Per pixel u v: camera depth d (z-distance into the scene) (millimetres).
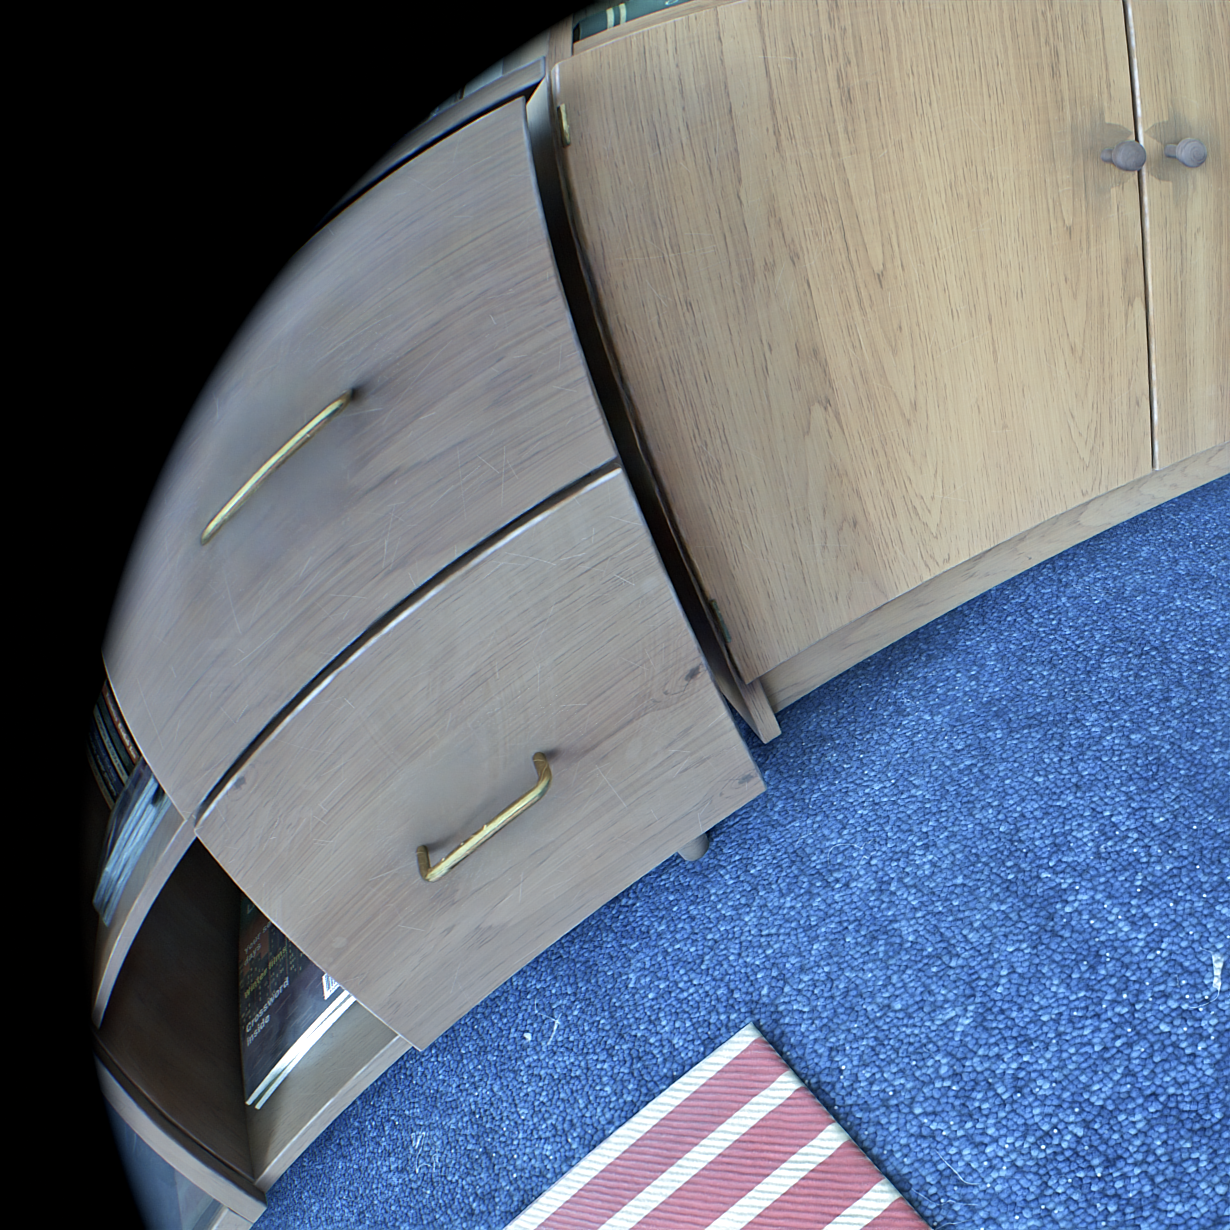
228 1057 406
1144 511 878
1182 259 610
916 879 604
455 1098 511
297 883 318
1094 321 608
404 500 267
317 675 290
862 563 631
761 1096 504
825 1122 492
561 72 188
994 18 331
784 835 638
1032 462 675
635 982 567
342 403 191
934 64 348
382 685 313
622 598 398
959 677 730
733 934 587
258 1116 398
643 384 413
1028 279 541
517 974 577
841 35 290
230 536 187
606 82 222
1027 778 653
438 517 288
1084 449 702
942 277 497
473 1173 474
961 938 572
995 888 594
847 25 284
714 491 503
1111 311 610
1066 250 539
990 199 467
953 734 688
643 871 521
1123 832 615
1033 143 445
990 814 634
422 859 373
